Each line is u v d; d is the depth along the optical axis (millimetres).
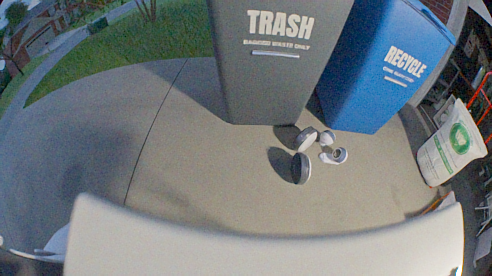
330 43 575
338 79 906
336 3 416
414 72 546
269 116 1024
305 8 460
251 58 675
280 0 445
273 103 922
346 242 111
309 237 121
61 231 333
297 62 680
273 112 990
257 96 878
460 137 476
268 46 620
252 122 1080
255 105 941
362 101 832
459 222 82
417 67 513
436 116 1268
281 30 552
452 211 99
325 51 612
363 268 94
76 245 90
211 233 121
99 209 118
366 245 106
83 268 78
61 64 3324
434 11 542
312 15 480
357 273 92
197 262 104
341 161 904
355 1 542
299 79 764
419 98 1307
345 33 735
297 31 549
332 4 424
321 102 1222
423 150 884
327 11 454
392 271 84
